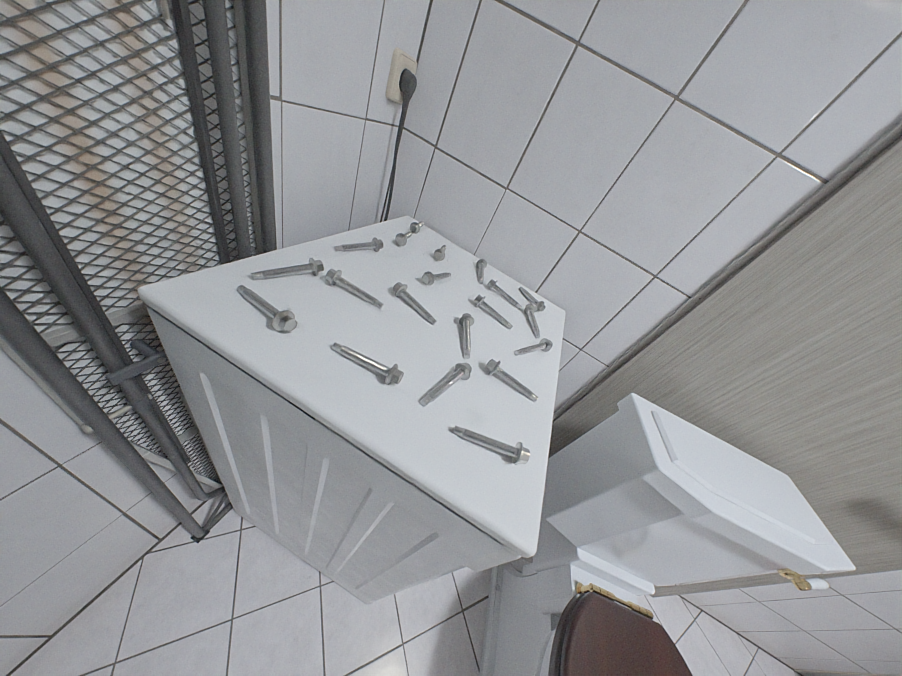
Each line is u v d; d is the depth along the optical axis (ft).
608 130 1.743
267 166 1.232
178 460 1.721
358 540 1.552
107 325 1.087
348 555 1.836
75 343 1.073
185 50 0.886
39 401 1.128
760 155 1.557
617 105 1.670
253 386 1.009
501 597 3.034
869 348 1.697
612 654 1.840
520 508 0.959
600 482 2.003
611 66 1.596
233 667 2.107
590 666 1.748
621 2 1.463
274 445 1.303
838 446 2.012
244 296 1.095
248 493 2.088
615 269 2.134
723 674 3.481
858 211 1.465
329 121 1.592
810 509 1.956
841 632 3.188
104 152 0.880
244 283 1.163
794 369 1.911
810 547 1.651
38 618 1.713
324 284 1.362
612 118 1.708
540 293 2.453
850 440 1.963
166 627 2.110
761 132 1.513
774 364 1.947
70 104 0.776
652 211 1.869
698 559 1.935
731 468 1.849
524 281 2.452
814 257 1.616
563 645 1.816
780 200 1.618
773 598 3.315
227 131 1.038
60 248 0.868
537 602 2.496
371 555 1.676
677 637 3.576
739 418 2.216
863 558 2.313
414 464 0.917
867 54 1.270
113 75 0.814
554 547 2.563
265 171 1.240
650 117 1.644
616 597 2.161
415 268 1.837
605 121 1.726
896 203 1.399
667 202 1.815
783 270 1.700
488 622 2.864
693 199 1.760
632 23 1.486
